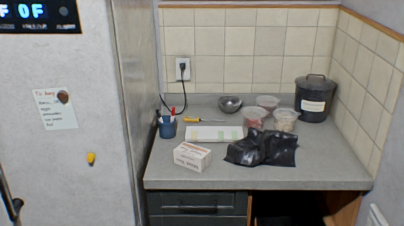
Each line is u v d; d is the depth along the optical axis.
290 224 1.625
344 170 1.322
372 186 1.288
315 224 1.625
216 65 1.748
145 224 1.432
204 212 1.379
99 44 0.930
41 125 1.049
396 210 1.120
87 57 0.947
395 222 1.126
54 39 0.924
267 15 1.630
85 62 0.954
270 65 1.745
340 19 1.596
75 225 1.241
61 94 0.980
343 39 1.558
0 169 1.074
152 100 1.588
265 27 1.657
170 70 1.763
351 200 1.433
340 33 1.595
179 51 1.716
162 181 1.276
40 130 1.057
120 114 1.038
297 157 1.401
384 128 1.184
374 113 1.257
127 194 1.171
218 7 1.609
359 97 1.386
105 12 0.895
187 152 1.320
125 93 1.092
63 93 0.979
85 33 0.916
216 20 1.643
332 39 1.681
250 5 1.604
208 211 1.376
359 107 1.386
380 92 1.213
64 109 1.021
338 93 1.617
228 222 1.403
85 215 1.218
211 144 1.491
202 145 1.484
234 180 1.271
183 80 1.788
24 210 1.209
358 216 1.410
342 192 1.532
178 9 1.621
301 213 1.690
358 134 1.394
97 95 1.000
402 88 1.087
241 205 1.359
